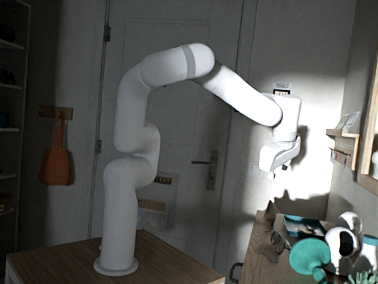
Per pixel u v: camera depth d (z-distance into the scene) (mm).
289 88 1796
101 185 2148
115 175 844
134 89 855
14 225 2266
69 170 2122
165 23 1979
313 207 1820
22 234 2330
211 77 888
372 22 1317
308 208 1827
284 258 877
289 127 972
